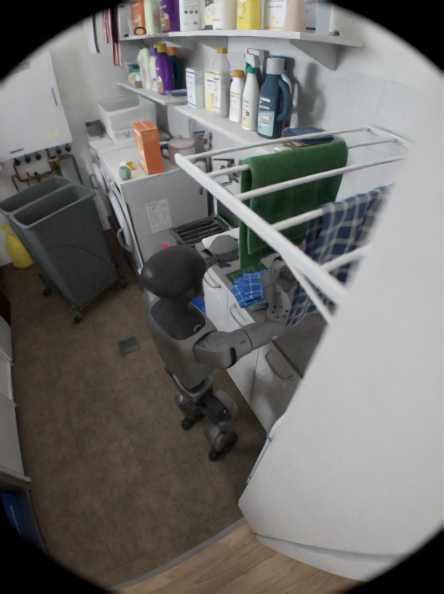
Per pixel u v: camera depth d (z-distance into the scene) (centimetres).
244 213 38.5
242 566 112.7
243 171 51.8
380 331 13.1
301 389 24.6
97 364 184.7
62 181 188.4
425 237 9.4
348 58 71.4
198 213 189.9
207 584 107.0
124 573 108.1
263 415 141.9
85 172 243.7
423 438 12.7
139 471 141.3
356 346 15.0
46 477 135.8
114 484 136.2
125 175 156.4
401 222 10.1
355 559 26.7
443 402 11.1
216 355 63.4
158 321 68.8
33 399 166.0
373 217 46.8
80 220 170.6
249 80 89.4
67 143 213.4
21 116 172.5
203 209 189.9
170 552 116.3
